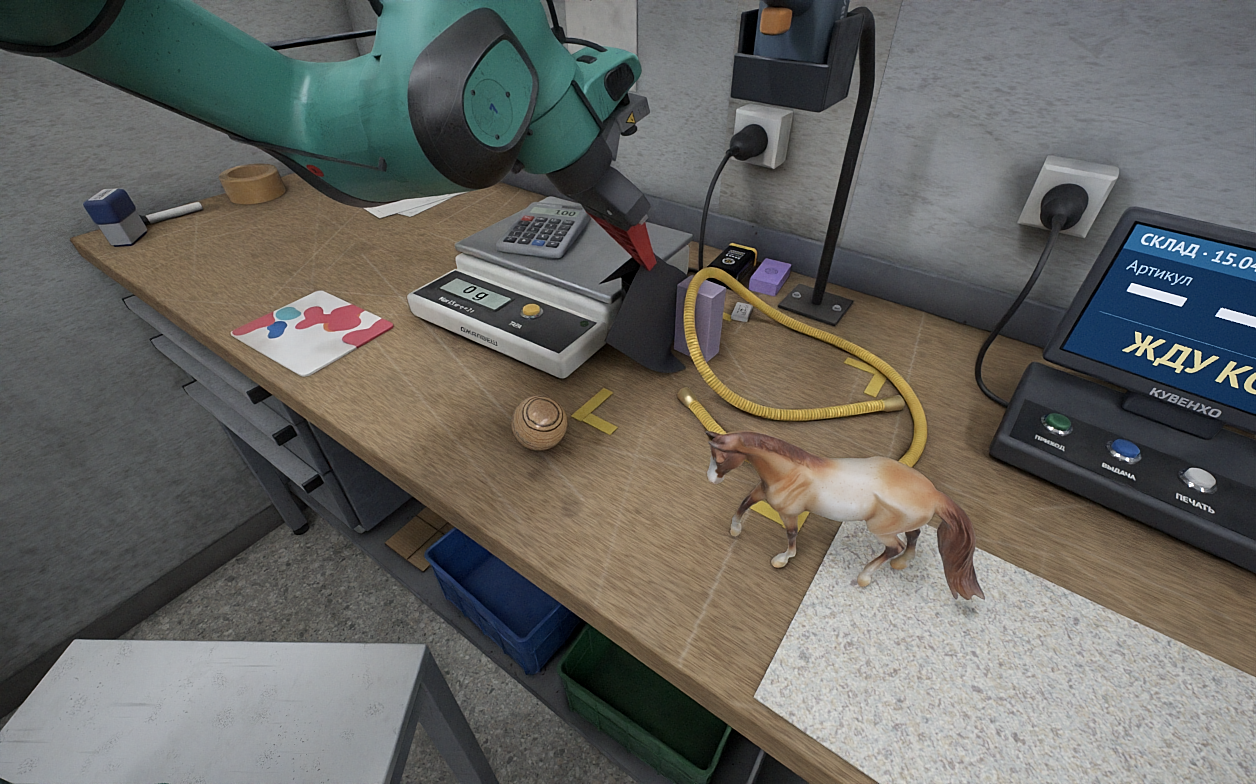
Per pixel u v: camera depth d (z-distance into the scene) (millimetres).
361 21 1245
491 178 374
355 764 513
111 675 570
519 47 364
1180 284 537
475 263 810
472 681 1274
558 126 435
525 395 678
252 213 1083
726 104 865
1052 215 613
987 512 550
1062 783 375
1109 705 413
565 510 547
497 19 353
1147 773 380
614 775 1137
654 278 646
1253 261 501
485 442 617
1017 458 578
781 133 805
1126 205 653
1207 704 414
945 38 668
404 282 885
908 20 680
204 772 507
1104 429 590
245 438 1039
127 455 1222
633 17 875
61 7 220
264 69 352
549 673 1136
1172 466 550
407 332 778
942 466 596
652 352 694
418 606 1411
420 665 582
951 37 665
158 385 1221
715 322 702
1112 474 540
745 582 489
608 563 502
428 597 1260
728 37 811
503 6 367
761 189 904
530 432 570
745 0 771
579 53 485
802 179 857
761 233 920
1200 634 458
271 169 1137
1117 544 523
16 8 207
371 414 649
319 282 882
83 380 1111
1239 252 505
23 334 1015
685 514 545
